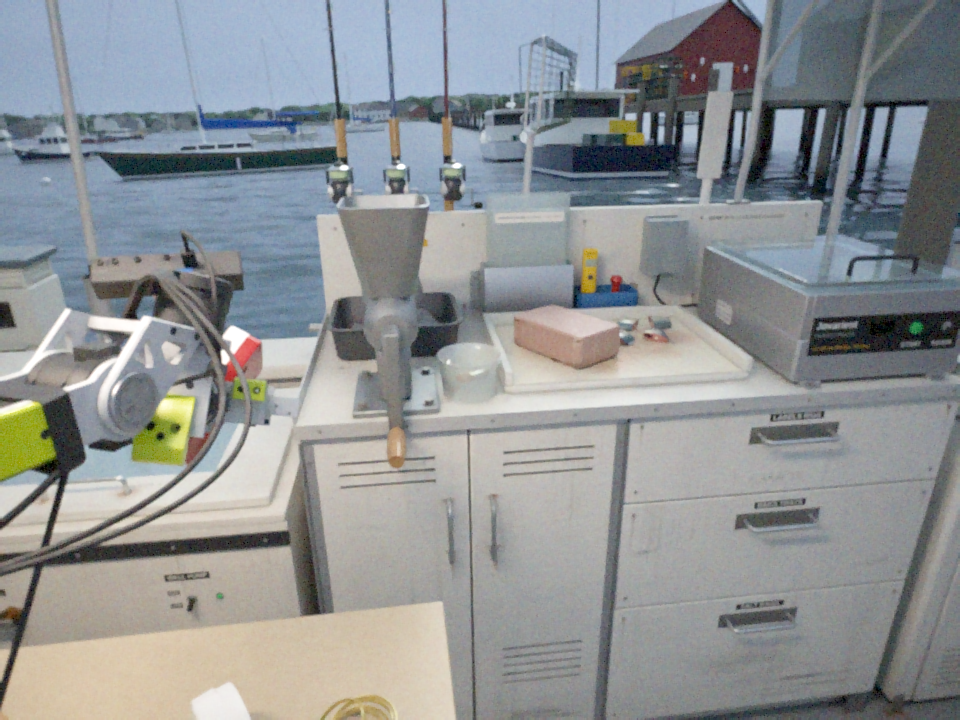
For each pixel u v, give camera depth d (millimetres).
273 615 1236
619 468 1207
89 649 810
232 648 810
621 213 1574
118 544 1132
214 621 1224
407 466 1149
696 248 1633
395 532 1199
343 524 1178
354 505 1166
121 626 1202
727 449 1223
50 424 387
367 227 1022
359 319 1541
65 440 398
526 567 1270
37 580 387
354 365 1327
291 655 799
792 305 1184
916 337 1198
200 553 1164
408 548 1217
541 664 1374
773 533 1316
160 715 722
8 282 2091
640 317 1538
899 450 1276
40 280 2190
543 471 1203
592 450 1185
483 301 1540
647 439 1191
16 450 369
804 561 1357
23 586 1144
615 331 1274
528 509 1217
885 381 1230
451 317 1479
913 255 1179
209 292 531
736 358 1260
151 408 460
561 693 1415
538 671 1384
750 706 1585
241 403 644
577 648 1369
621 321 1467
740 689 1483
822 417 1222
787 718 1570
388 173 1427
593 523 1249
